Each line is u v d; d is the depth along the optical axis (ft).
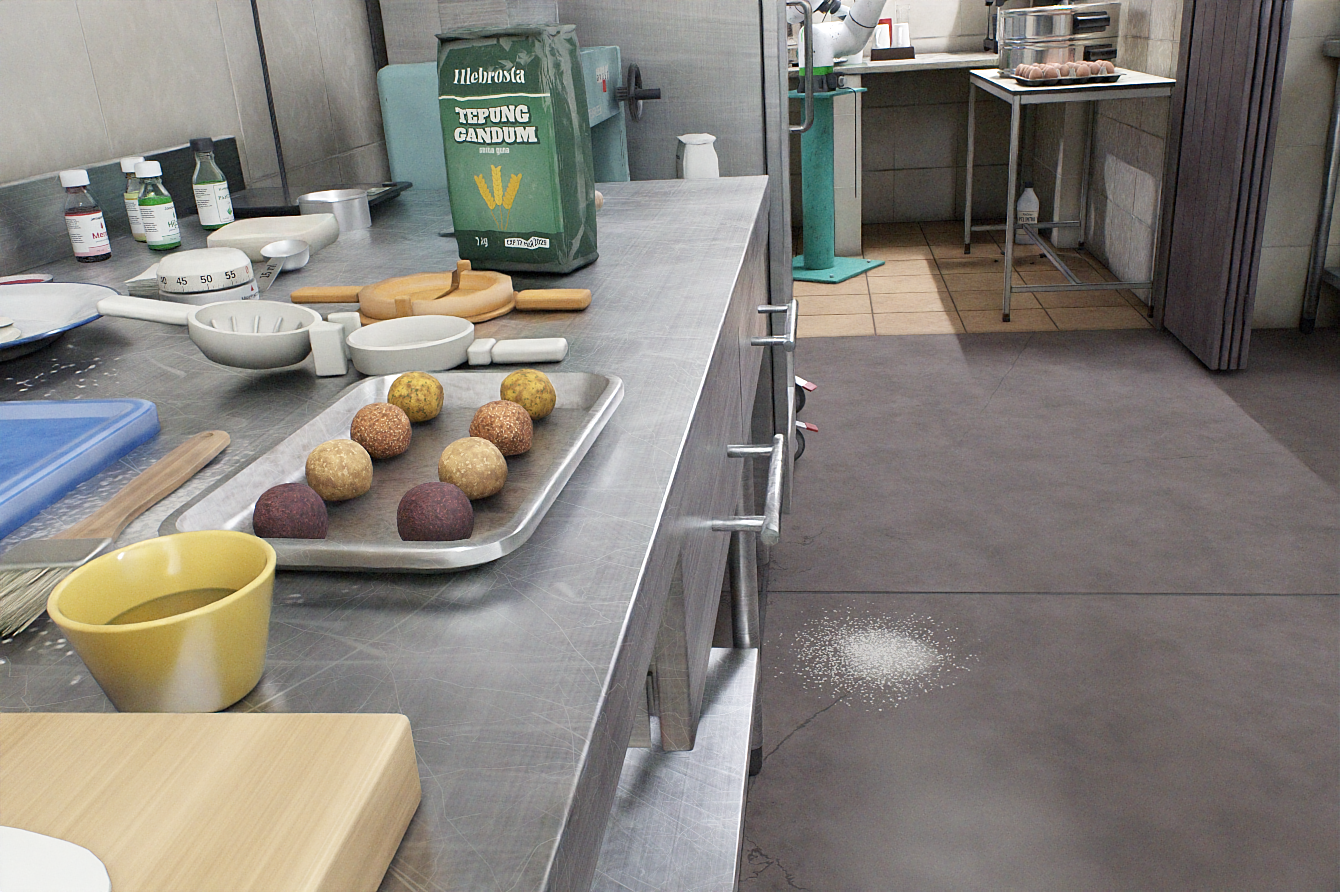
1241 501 7.988
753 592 5.090
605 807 1.138
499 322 2.599
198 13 4.750
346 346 2.356
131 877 0.800
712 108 6.418
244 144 5.106
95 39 4.081
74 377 2.372
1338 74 10.722
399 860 0.934
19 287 2.961
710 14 6.241
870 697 6.007
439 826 0.970
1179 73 11.237
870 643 6.501
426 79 4.772
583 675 1.179
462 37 2.934
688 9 6.245
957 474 8.735
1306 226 11.420
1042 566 7.260
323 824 0.840
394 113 4.839
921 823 5.071
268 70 5.333
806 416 10.171
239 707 1.162
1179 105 11.244
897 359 11.618
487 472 1.585
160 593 1.241
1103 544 7.497
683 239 3.417
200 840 0.832
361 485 1.624
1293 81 10.960
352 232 3.894
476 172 3.020
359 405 1.971
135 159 3.845
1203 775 5.269
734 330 2.791
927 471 8.825
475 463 1.578
